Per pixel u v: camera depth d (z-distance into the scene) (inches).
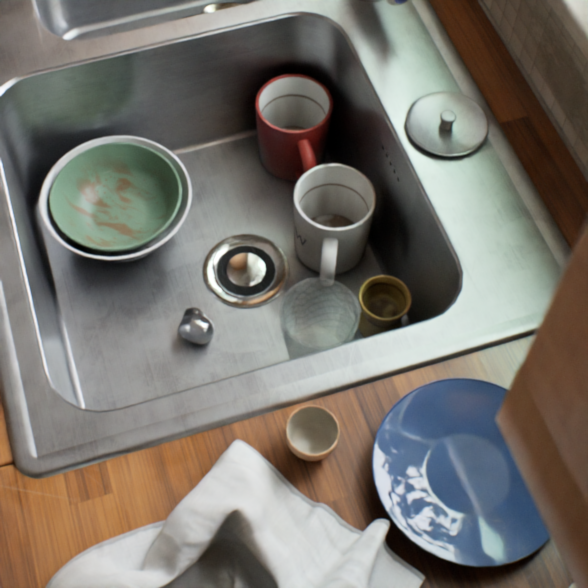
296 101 47.53
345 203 45.26
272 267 45.07
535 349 13.41
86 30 50.86
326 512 32.18
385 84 41.97
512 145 40.29
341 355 35.33
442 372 35.03
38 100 43.78
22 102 43.42
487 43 43.24
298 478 33.07
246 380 34.87
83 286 44.69
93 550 31.83
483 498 32.37
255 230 46.15
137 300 44.27
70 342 43.22
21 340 35.81
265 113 47.22
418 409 33.61
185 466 33.34
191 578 31.34
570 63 38.44
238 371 42.38
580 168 39.57
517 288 36.67
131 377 42.30
